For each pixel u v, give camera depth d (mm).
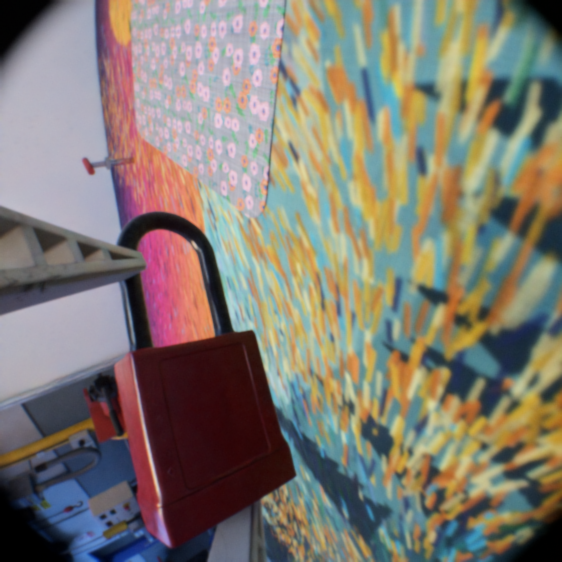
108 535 2239
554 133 101
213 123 287
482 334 146
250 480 82
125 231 94
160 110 383
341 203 194
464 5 109
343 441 265
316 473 322
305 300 252
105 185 761
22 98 560
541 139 105
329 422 274
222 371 90
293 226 238
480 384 153
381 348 201
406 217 162
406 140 150
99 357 985
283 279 269
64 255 55
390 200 166
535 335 126
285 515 443
